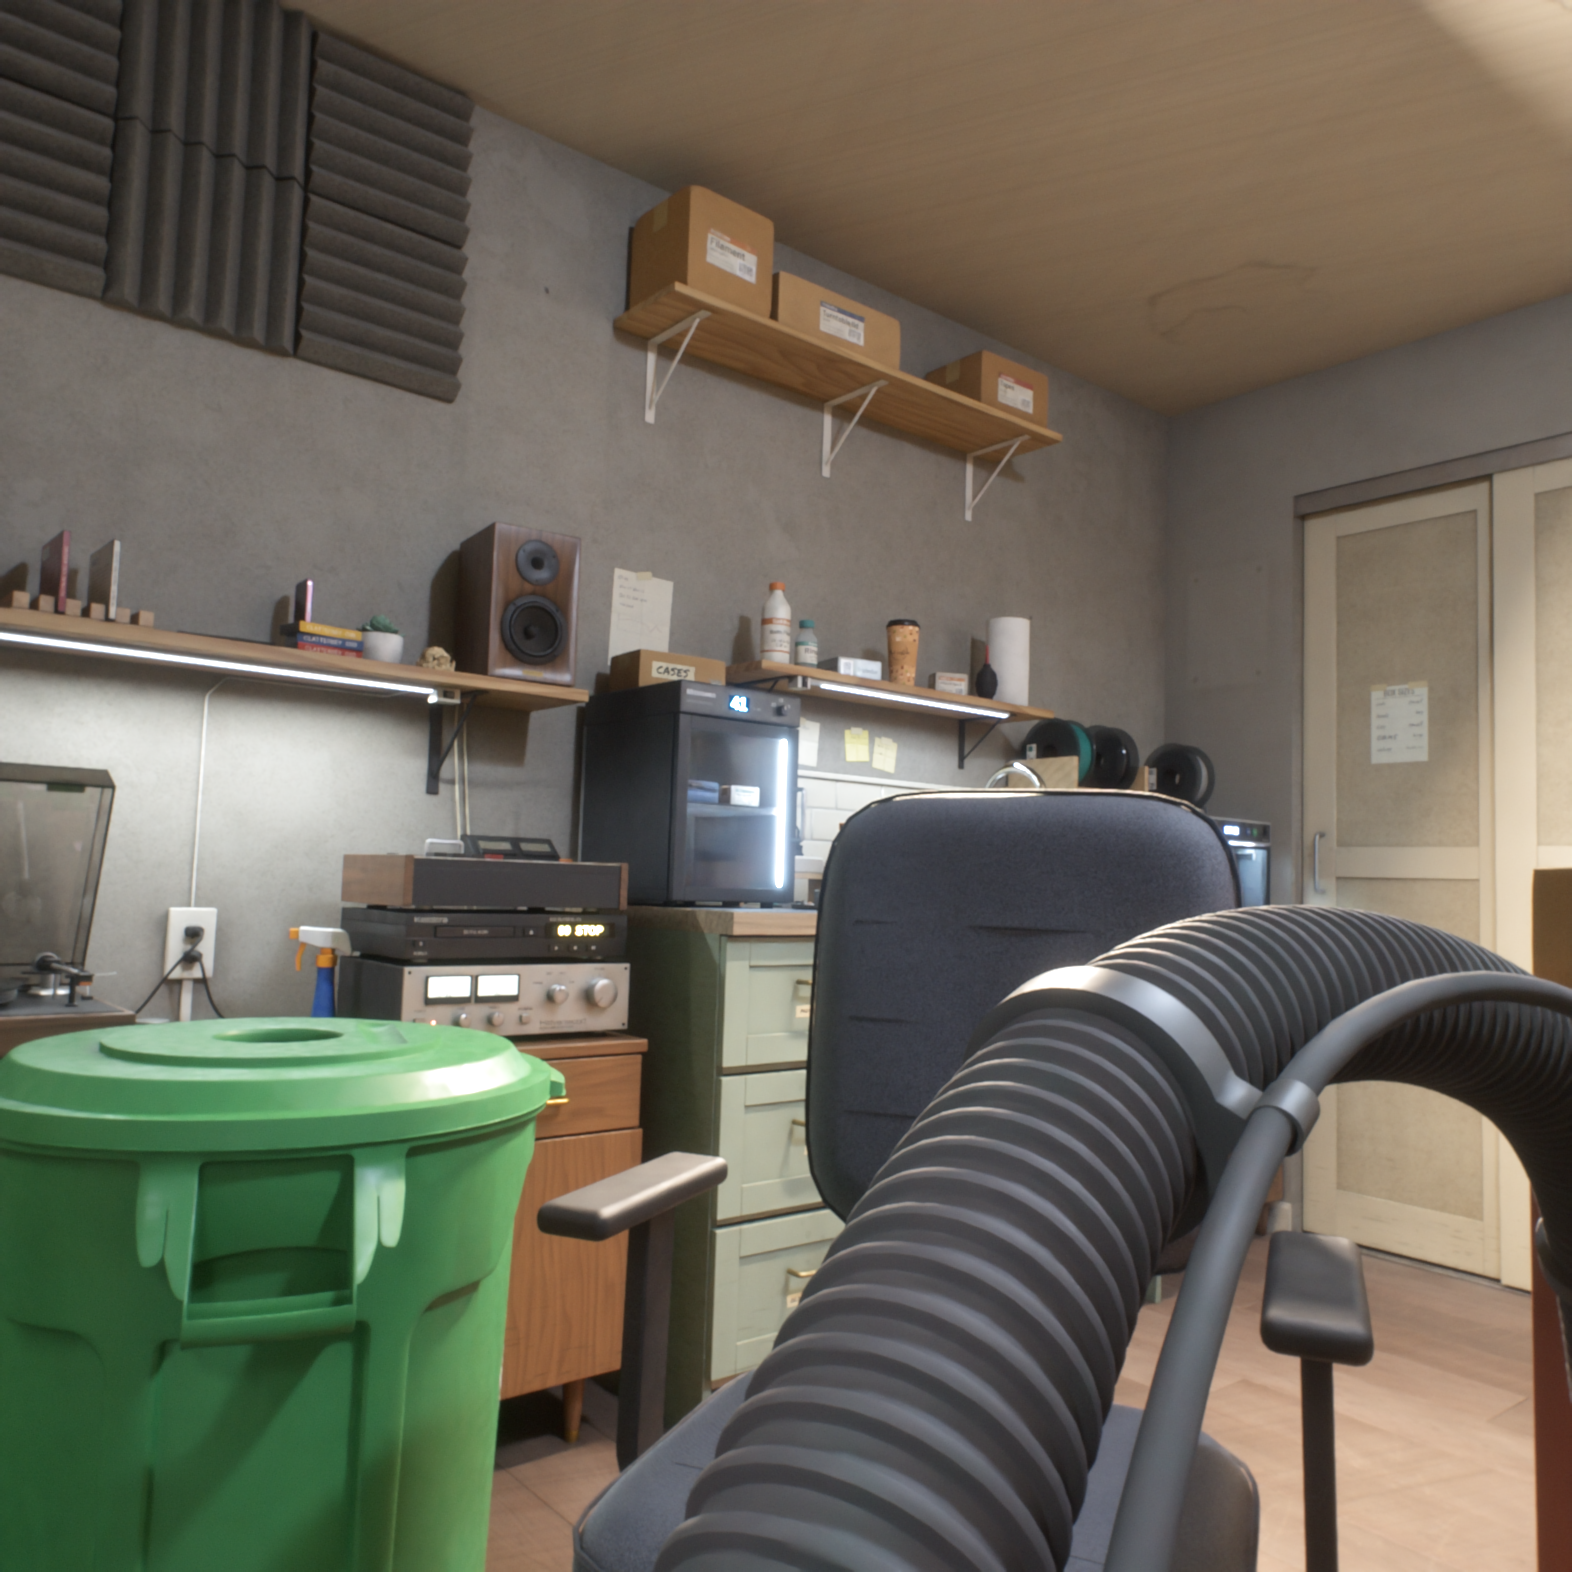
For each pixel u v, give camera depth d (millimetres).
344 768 2279
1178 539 3930
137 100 2062
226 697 2154
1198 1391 114
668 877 2290
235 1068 1191
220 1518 1096
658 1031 2250
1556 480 3127
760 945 2160
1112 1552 102
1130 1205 133
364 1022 1500
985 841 1294
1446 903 3294
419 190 2374
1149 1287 2895
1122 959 182
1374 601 3499
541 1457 2021
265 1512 1109
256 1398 1108
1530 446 3169
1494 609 3215
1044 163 2629
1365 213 2785
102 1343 1078
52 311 2010
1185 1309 122
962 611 3348
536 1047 1996
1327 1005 192
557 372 2589
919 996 1292
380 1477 1152
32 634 1821
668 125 2540
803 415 3014
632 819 2390
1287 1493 1988
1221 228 2863
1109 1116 143
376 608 2327
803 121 2512
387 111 2357
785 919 2172
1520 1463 2128
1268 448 3715
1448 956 231
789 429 2984
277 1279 1116
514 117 2532
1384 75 2323
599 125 2548
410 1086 1196
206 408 2152
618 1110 2086
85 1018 1637
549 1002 2057
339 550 2287
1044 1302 118
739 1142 2117
